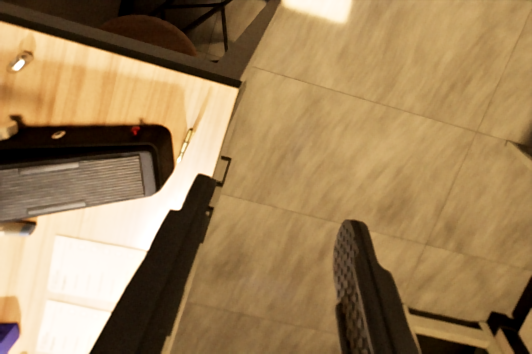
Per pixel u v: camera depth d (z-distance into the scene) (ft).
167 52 1.399
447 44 4.333
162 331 0.234
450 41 4.327
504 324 5.039
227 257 4.797
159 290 0.257
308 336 5.138
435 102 4.483
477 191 4.781
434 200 4.776
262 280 4.901
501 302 5.187
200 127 1.222
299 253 4.842
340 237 0.446
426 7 4.225
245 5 4.113
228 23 4.146
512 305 5.208
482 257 5.007
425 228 4.860
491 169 4.722
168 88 1.188
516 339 4.884
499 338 4.965
